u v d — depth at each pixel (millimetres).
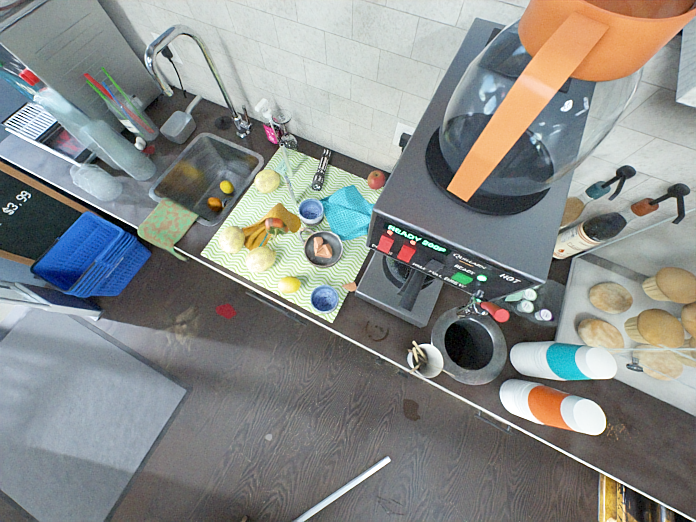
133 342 1592
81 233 1563
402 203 308
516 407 615
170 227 844
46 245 1532
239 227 846
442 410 1457
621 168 503
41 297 1389
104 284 1551
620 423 653
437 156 326
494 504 1313
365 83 664
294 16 601
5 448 1401
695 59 282
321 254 780
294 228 834
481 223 298
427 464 1372
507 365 701
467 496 1325
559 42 151
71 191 899
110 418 1446
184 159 956
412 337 727
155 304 1671
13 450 1398
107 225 1580
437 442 1405
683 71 290
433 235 295
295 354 1562
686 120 447
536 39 184
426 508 1310
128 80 911
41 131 920
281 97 844
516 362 686
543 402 540
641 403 668
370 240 381
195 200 1082
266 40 689
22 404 1473
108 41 817
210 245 825
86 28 763
